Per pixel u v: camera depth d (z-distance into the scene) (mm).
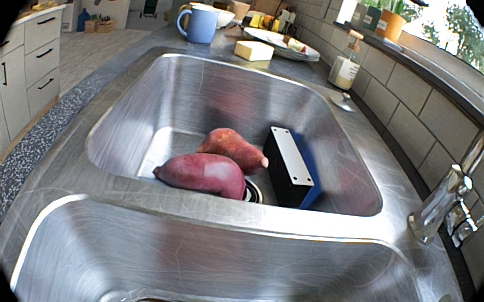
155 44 519
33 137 192
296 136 590
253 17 1153
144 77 382
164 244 204
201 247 207
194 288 257
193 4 628
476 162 173
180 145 545
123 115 320
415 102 416
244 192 483
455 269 206
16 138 1112
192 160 404
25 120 1144
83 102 267
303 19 1252
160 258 218
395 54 471
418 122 404
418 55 478
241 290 262
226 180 418
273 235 201
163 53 469
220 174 413
